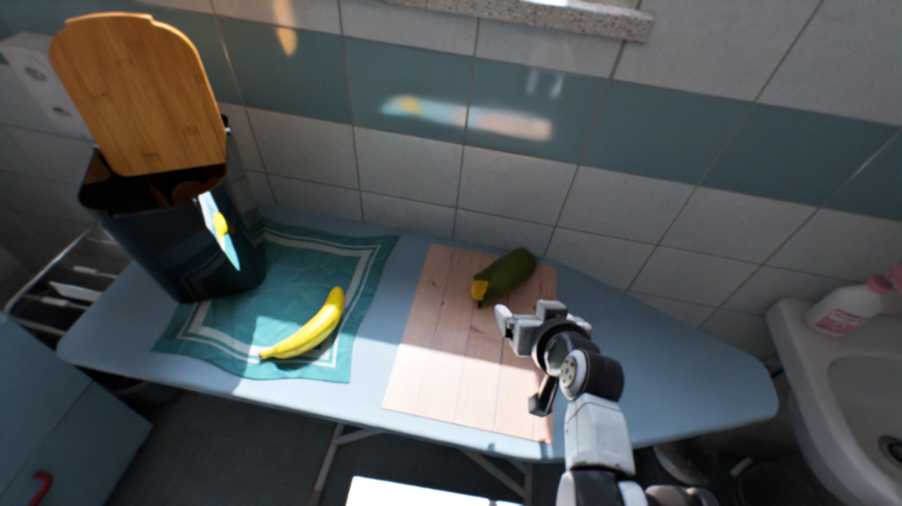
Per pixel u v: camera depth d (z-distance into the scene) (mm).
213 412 1411
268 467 1317
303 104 722
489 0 530
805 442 751
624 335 706
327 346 649
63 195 1044
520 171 744
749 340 979
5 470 844
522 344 424
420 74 644
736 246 781
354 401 597
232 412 1416
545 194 771
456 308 712
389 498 551
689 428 610
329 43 634
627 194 739
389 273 752
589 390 323
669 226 776
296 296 703
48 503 953
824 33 512
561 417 606
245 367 616
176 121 582
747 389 659
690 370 673
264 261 721
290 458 1339
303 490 1284
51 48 492
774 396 655
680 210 745
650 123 636
